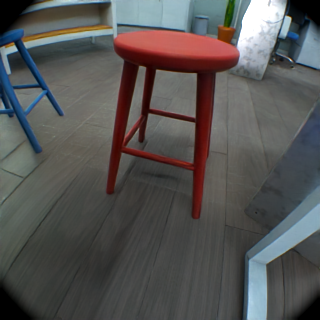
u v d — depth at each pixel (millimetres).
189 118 650
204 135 411
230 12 2517
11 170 650
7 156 701
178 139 866
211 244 517
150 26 2851
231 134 931
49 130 846
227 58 319
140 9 2651
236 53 348
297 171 408
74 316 362
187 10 2509
